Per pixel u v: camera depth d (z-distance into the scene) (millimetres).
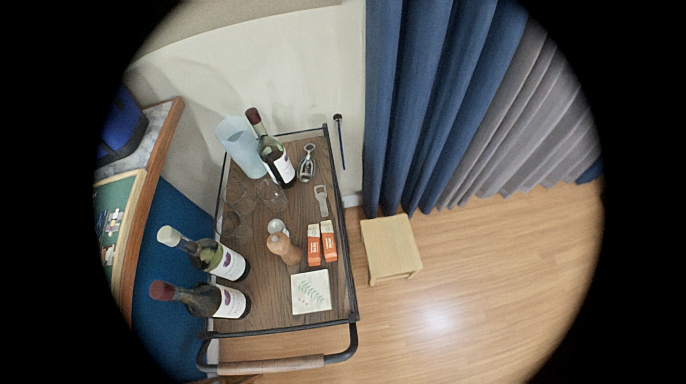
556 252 1345
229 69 674
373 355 1154
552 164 1256
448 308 1246
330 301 562
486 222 1490
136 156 562
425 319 1227
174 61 606
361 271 1384
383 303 1286
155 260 907
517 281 1284
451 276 1334
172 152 919
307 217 704
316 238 651
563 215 1469
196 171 1053
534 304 1205
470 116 801
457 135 911
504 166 1242
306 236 673
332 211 709
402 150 910
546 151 1110
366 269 1388
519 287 1265
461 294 1278
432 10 468
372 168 980
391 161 1048
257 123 533
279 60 683
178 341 918
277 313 570
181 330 961
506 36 536
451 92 695
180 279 1044
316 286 580
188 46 581
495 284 1288
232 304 487
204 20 490
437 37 517
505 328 1161
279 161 637
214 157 997
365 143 952
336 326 1238
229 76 694
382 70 580
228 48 617
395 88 779
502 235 1437
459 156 977
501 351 1103
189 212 1216
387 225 1187
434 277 1339
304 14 579
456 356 1118
